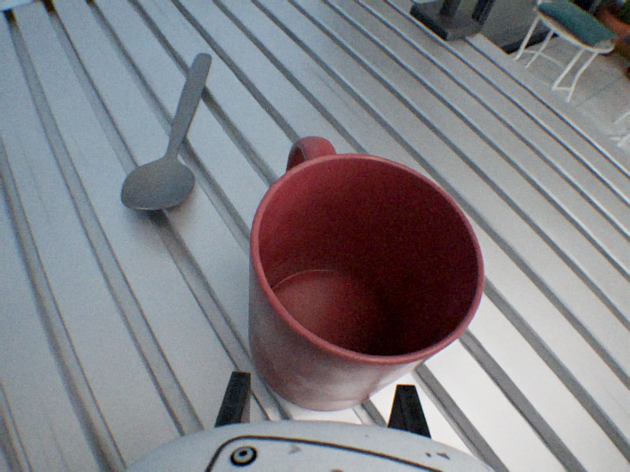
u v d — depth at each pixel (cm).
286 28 37.3
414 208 16.2
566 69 153.0
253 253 11.9
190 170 24.9
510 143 32.9
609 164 34.2
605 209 30.6
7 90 26.7
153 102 30.0
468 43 42.3
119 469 16.7
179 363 18.8
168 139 26.6
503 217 27.9
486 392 20.6
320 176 15.3
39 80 27.8
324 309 21.3
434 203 15.2
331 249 20.8
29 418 16.1
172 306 20.3
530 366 21.8
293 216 16.7
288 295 21.4
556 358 22.5
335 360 11.1
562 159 33.1
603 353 23.6
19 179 22.8
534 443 19.4
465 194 28.5
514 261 26.9
